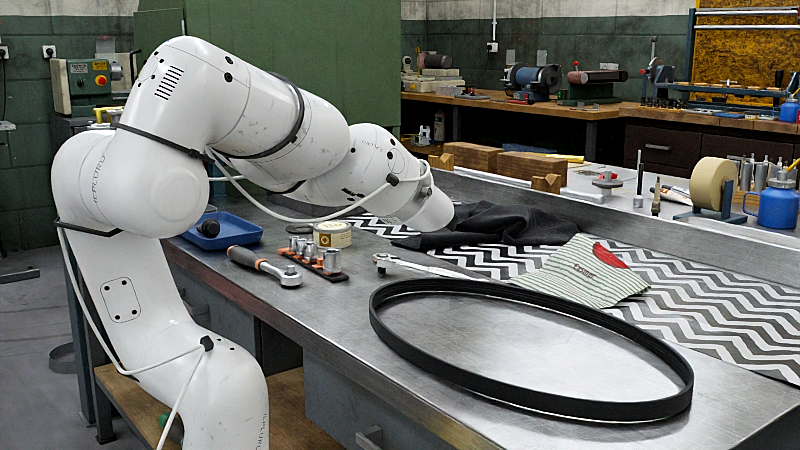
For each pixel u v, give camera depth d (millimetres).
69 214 632
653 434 698
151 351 683
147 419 1895
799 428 953
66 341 3013
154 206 547
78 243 652
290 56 2574
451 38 5557
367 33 2750
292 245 1250
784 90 3120
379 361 857
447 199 812
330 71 2685
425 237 1291
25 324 3188
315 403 1040
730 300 1051
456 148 2126
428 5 5712
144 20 2624
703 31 3915
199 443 639
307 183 758
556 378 814
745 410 742
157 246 708
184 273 1398
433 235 1301
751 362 850
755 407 748
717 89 3457
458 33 5487
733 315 994
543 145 4981
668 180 1983
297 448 1766
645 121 3637
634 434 698
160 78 553
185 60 557
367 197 716
